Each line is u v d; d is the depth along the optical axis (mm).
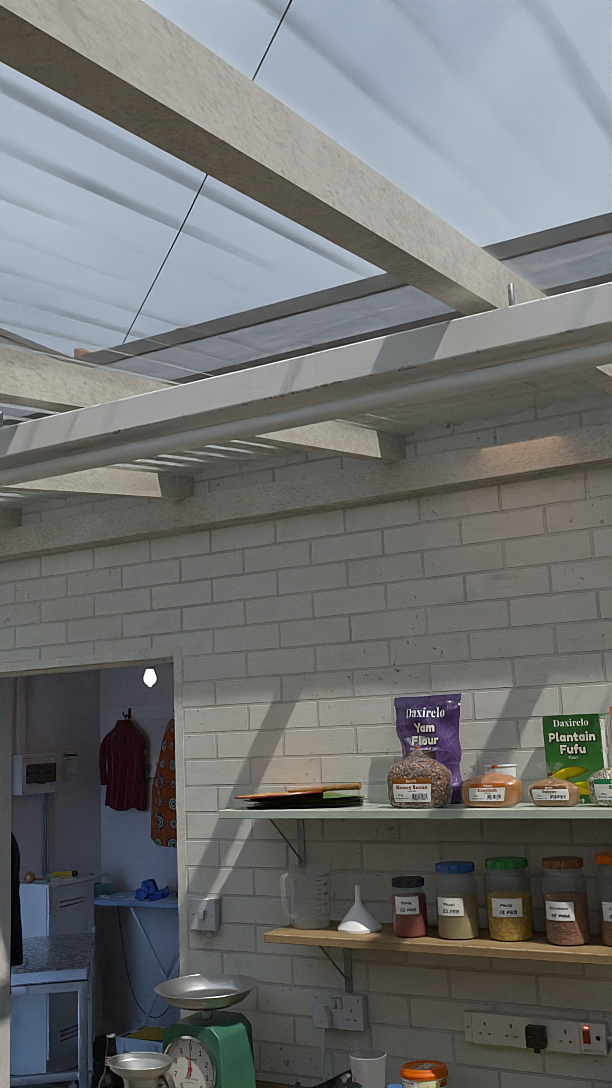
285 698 2961
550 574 2638
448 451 2775
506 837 2603
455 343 1272
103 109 740
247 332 5866
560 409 2682
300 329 4230
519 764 2611
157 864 6575
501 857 2518
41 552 3487
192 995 2791
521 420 2730
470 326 1265
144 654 3222
